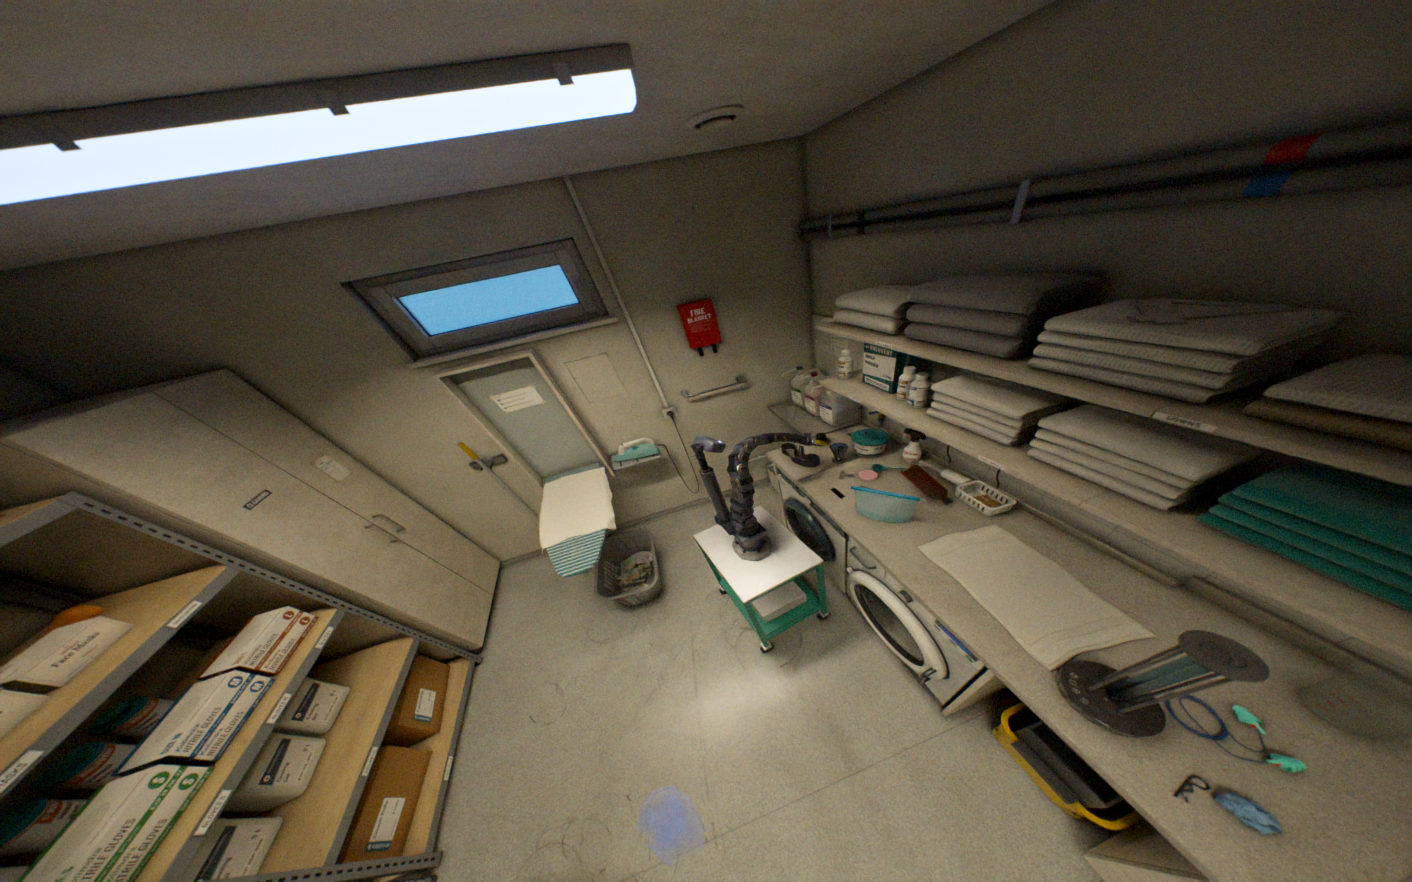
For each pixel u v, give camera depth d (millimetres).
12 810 837
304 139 541
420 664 1738
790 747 1429
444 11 428
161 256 1183
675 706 1626
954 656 1127
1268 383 650
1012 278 899
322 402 1590
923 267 1275
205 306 1288
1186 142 666
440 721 1662
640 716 1616
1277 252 634
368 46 461
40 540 1000
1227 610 913
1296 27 534
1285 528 632
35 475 905
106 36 370
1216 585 926
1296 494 602
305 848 1075
